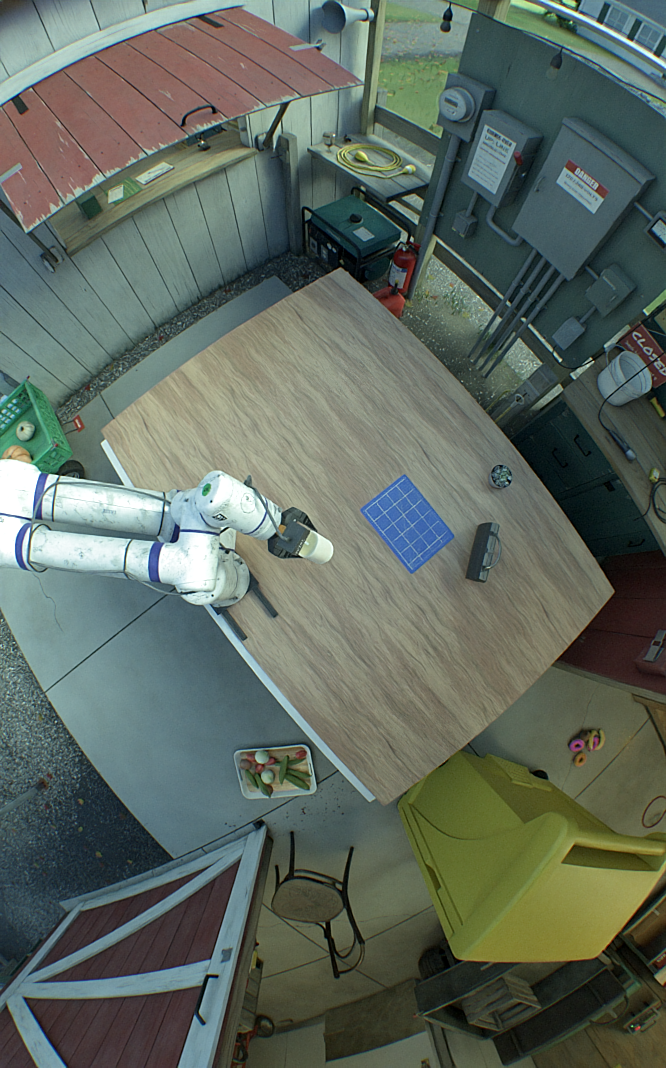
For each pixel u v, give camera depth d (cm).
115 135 70.8
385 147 170.6
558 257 128.0
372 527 141.4
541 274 153.2
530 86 76.6
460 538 141.0
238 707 212.5
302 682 133.0
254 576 136.4
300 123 154.9
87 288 177.5
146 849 194.5
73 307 181.5
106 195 152.1
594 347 155.5
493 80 84.8
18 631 216.5
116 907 161.2
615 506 161.3
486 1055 86.9
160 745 207.6
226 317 250.6
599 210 94.7
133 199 150.8
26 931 166.3
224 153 156.3
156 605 221.1
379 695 132.3
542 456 196.4
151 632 218.6
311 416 147.7
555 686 213.7
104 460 234.6
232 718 211.4
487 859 107.3
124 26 56.2
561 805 146.0
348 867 175.9
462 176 132.7
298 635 135.6
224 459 145.0
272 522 83.4
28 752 203.1
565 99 71.6
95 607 220.3
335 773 206.4
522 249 151.3
